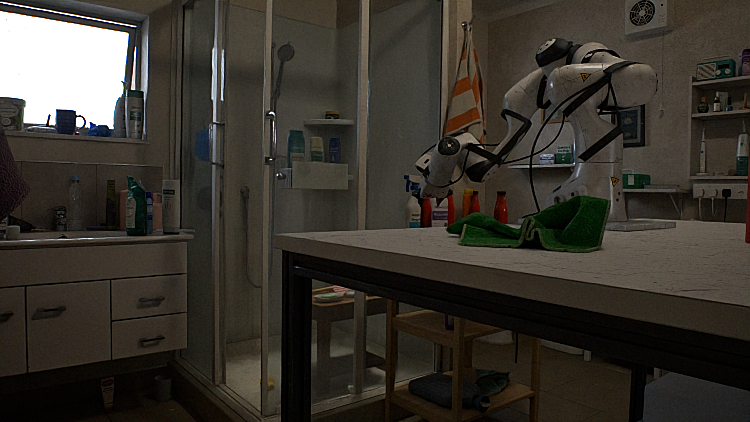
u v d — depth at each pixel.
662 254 0.658
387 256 0.643
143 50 2.522
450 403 1.941
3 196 0.476
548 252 0.663
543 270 0.504
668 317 0.387
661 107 2.949
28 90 2.392
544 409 2.357
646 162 3.094
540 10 3.663
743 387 0.355
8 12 2.224
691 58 2.883
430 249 0.676
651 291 0.398
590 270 0.508
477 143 1.684
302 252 0.800
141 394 2.433
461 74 2.350
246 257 2.793
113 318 1.976
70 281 1.877
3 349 1.748
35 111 2.443
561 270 0.505
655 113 3.048
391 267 0.637
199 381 2.310
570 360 3.071
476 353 3.193
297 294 0.850
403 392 2.110
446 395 1.954
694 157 2.756
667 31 2.984
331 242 0.744
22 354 1.785
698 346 0.379
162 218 2.161
